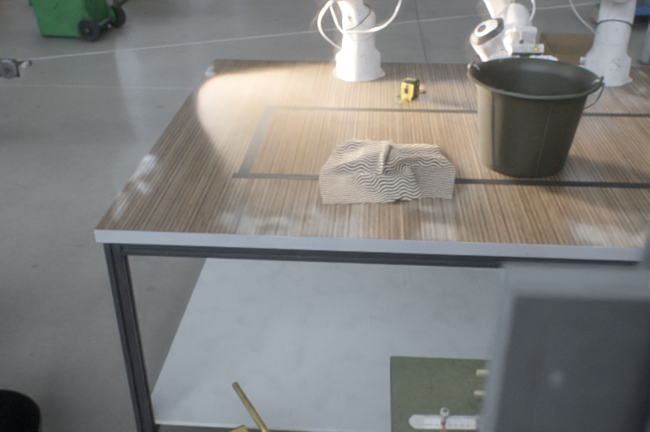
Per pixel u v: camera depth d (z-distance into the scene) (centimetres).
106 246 161.3
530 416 37.6
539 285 34.0
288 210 165.8
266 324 229.4
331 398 199.9
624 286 33.9
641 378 36.0
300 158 191.3
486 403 39.1
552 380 36.1
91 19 600.5
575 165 187.0
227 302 239.9
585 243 152.5
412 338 223.0
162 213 164.6
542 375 36.2
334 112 221.4
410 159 184.3
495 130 176.8
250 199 170.6
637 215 163.2
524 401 37.2
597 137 203.5
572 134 176.9
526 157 176.3
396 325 228.8
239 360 214.1
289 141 201.5
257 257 159.9
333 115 219.2
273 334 224.9
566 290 33.6
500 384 36.8
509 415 37.8
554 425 37.8
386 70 258.6
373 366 211.6
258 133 206.6
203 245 158.2
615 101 229.5
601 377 36.1
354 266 259.1
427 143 200.0
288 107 225.3
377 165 182.1
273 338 223.2
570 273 34.8
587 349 35.3
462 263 157.0
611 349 35.2
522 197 171.2
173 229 158.2
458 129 209.0
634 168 185.3
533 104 167.6
